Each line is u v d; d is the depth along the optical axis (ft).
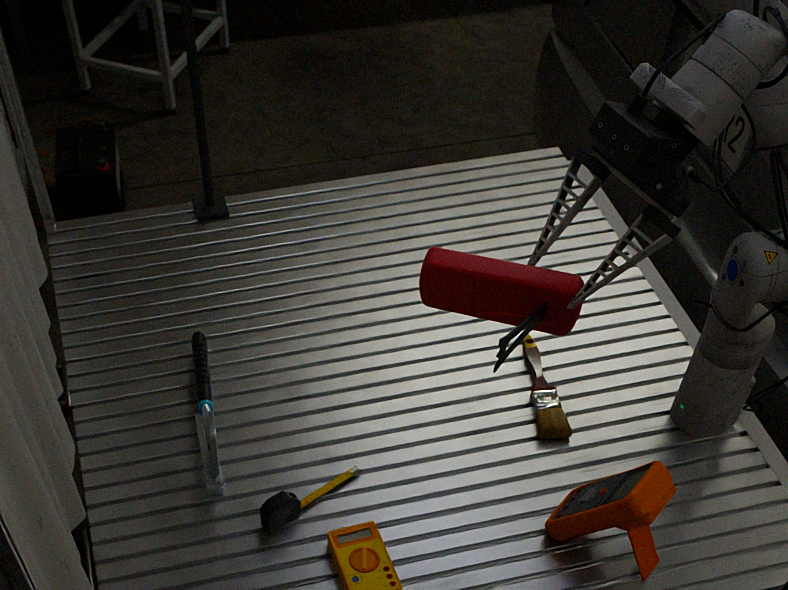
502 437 4.912
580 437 4.914
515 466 4.805
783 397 5.969
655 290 5.559
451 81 11.355
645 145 3.057
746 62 3.086
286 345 5.279
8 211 4.368
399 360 5.218
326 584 4.408
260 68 11.495
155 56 11.635
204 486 4.765
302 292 5.525
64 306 5.467
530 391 5.093
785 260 4.071
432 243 5.771
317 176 10.306
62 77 11.367
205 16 11.390
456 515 4.632
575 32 7.926
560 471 4.828
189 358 5.219
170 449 4.857
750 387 4.739
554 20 8.197
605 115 3.124
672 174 3.262
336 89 11.249
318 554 4.501
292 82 11.328
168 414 4.990
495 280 3.593
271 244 5.760
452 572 4.477
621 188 7.287
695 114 3.040
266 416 4.985
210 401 4.808
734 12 3.089
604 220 5.901
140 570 4.447
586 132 7.683
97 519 4.610
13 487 3.321
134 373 5.154
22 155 10.315
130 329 5.344
